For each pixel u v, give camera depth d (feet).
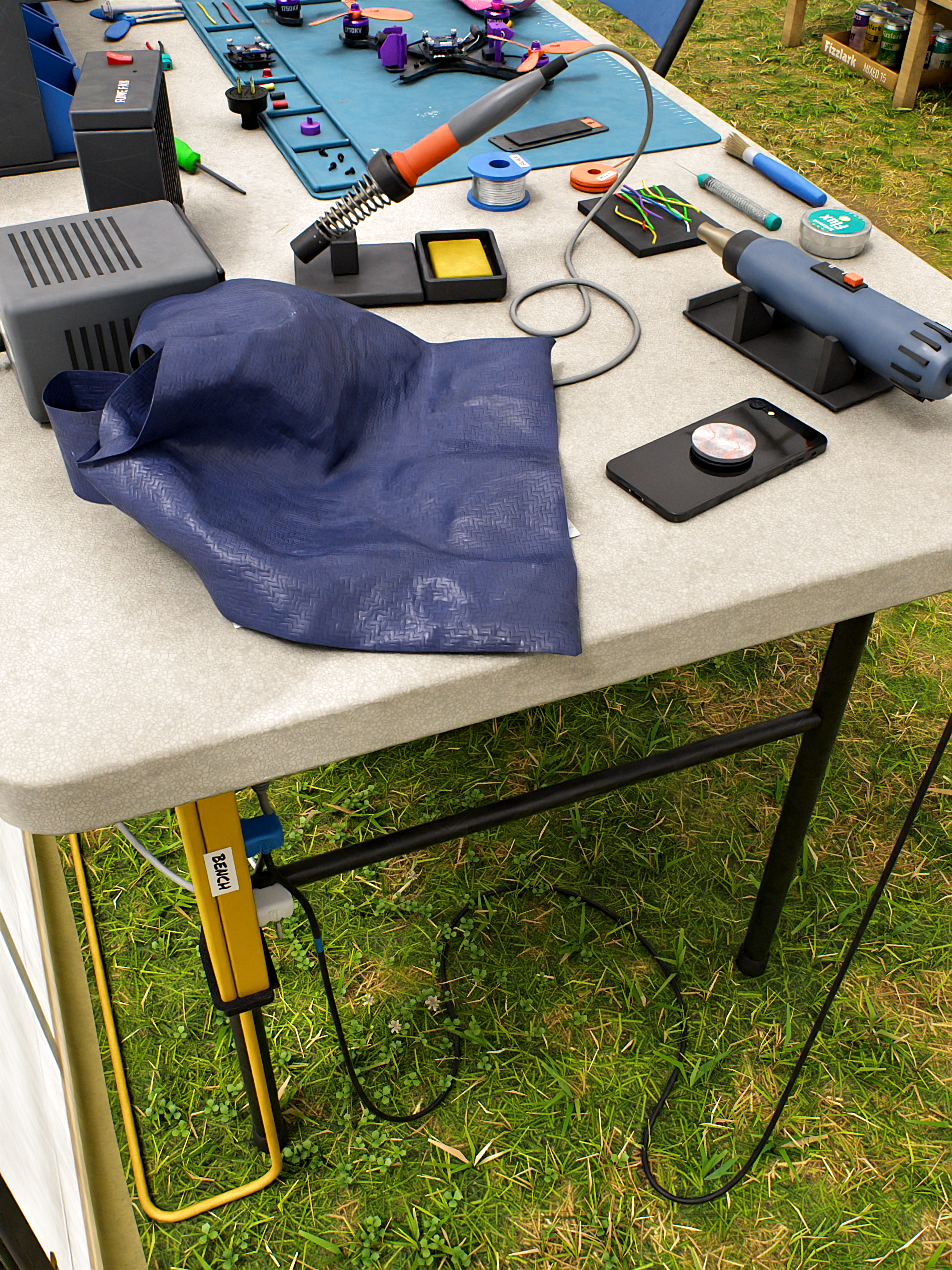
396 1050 4.192
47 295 2.423
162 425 2.164
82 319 2.466
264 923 2.898
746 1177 3.893
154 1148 3.932
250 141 3.751
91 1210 3.612
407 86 4.091
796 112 10.673
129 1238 3.717
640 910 4.623
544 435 2.579
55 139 3.561
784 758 5.192
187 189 3.487
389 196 2.891
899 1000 4.362
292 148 3.652
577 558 2.304
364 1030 4.244
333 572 2.102
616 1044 4.221
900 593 2.403
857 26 11.640
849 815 4.972
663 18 5.644
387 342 2.645
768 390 2.749
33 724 1.974
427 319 2.961
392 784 5.054
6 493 2.424
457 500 2.344
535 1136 3.980
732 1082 4.126
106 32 4.405
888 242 3.308
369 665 2.085
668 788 5.062
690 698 5.368
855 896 4.684
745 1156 3.943
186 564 2.273
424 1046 4.204
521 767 5.133
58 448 2.540
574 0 12.941
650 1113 4.043
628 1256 3.713
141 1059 4.153
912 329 2.523
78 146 2.803
